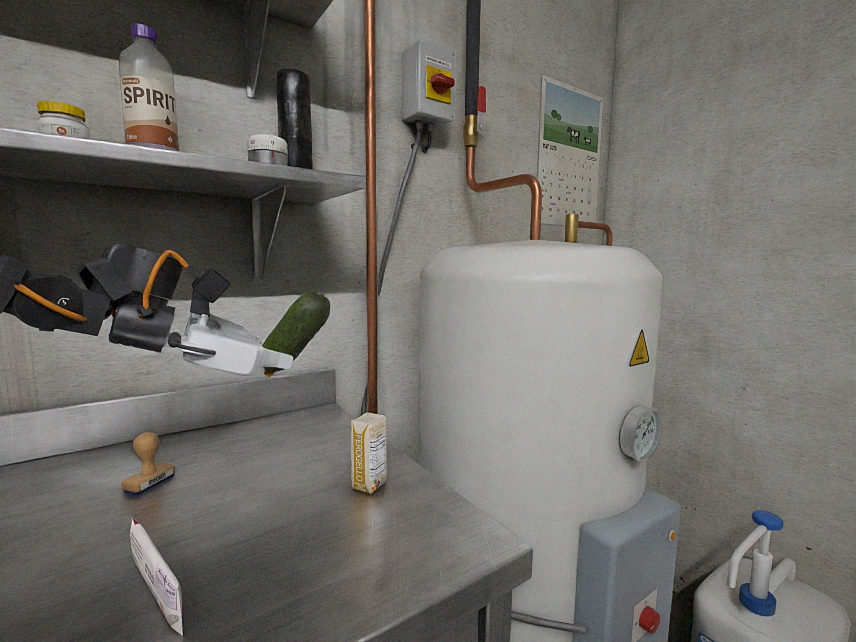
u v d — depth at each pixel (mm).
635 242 1380
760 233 1102
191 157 553
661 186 1300
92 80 669
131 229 720
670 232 1287
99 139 683
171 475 626
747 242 1127
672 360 1308
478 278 709
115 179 639
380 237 988
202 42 746
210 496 576
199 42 744
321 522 521
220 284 470
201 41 745
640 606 735
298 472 643
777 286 1081
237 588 415
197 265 782
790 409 1076
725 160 1156
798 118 1025
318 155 884
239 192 751
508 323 692
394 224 984
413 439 1112
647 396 765
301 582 424
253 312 848
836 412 1004
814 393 1035
